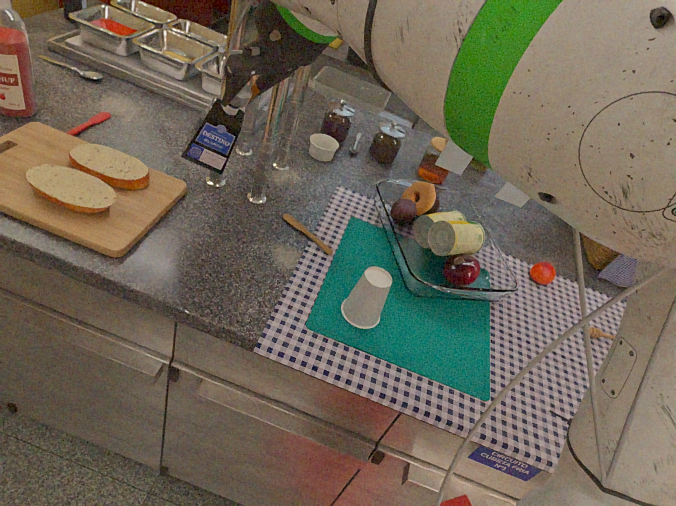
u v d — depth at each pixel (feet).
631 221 0.658
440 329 3.005
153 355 3.108
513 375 2.916
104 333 3.117
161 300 2.551
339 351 2.651
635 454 1.338
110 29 4.238
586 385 3.043
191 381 3.164
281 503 4.033
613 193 0.658
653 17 0.612
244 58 2.083
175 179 3.213
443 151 3.850
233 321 2.588
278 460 3.555
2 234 2.550
